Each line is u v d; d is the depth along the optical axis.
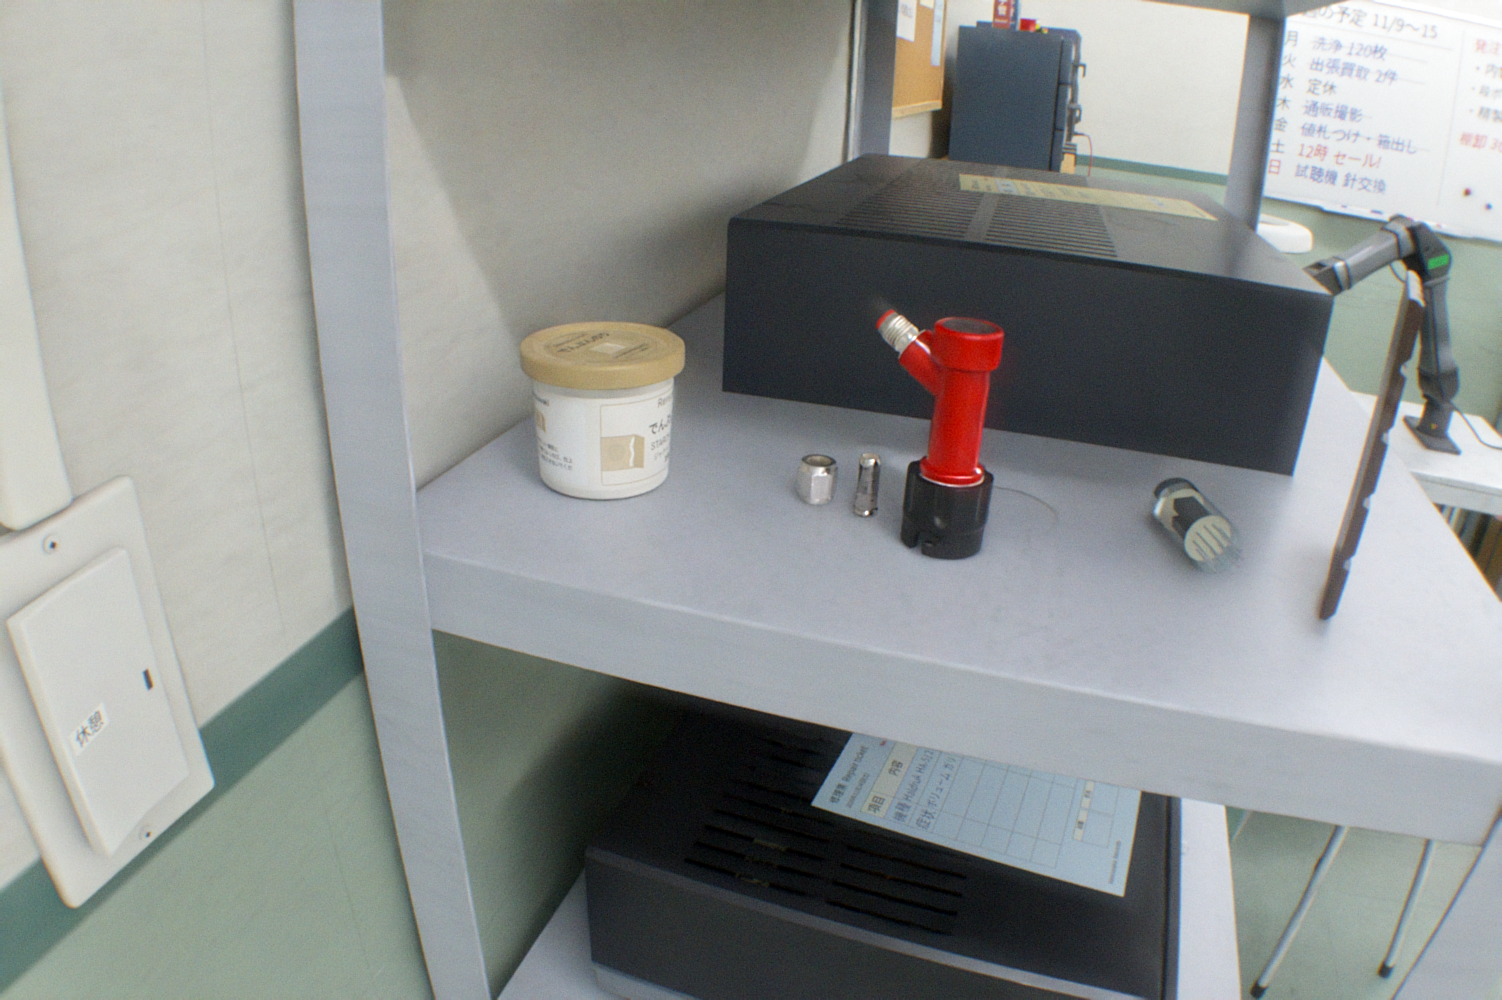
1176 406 0.453
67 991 0.264
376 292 0.316
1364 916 1.597
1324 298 0.412
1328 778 0.272
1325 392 0.576
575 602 0.342
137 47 0.243
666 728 0.824
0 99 0.197
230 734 0.333
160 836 0.303
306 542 0.361
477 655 0.501
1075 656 0.306
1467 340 2.421
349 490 0.355
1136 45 2.462
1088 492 0.421
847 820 0.527
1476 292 2.362
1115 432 0.468
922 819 0.527
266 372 0.325
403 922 0.465
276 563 0.346
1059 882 0.482
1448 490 1.538
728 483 0.419
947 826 0.522
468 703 0.500
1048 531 0.386
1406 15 2.149
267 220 0.310
